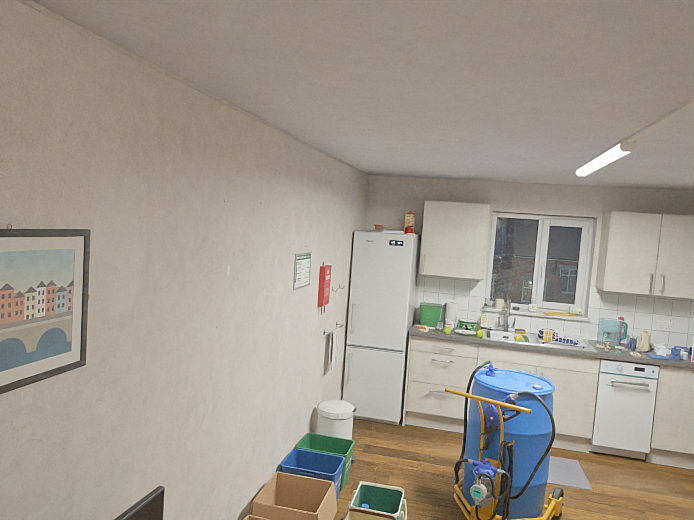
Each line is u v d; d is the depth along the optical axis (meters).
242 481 2.846
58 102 1.415
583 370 4.442
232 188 2.442
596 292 4.900
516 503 3.165
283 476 3.174
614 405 4.388
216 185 2.293
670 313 4.764
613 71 1.538
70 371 1.541
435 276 5.243
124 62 1.655
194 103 2.067
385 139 3.047
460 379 4.689
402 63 1.599
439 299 5.246
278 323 3.177
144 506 1.630
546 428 3.188
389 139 3.037
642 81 1.614
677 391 4.282
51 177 1.413
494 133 2.629
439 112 2.239
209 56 1.666
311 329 3.851
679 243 4.434
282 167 3.028
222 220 2.373
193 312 2.194
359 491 3.107
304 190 3.438
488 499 3.041
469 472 3.338
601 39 1.298
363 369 4.853
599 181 4.472
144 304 1.861
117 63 1.625
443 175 4.876
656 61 1.429
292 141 3.149
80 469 1.617
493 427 3.119
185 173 2.046
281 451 3.429
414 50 1.474
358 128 2.753
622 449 4.474
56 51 1.395
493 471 3.039
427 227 4.923
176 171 1.985
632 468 4.278
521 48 1.399
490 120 2.329
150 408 1.951
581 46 1.355
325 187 3.894
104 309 1.661
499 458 3.031
